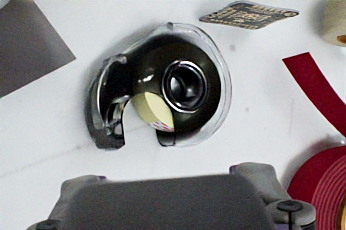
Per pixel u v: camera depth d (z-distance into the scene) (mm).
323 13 445
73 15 344
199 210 58
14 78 318
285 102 418
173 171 367
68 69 339
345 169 394
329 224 382
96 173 342
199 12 389
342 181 392
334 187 389
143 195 64
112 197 64
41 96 330
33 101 327
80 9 347
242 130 397
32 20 328
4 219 313
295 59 403
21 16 325
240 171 164
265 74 411
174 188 65
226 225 54
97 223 57
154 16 371
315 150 427
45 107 330
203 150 380
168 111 344
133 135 356
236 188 64
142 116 354
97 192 66
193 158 375
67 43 341
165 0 377
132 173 353
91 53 348
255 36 410
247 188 64
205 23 390
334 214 385
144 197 63
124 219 57
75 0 346
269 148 406
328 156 397
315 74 398
